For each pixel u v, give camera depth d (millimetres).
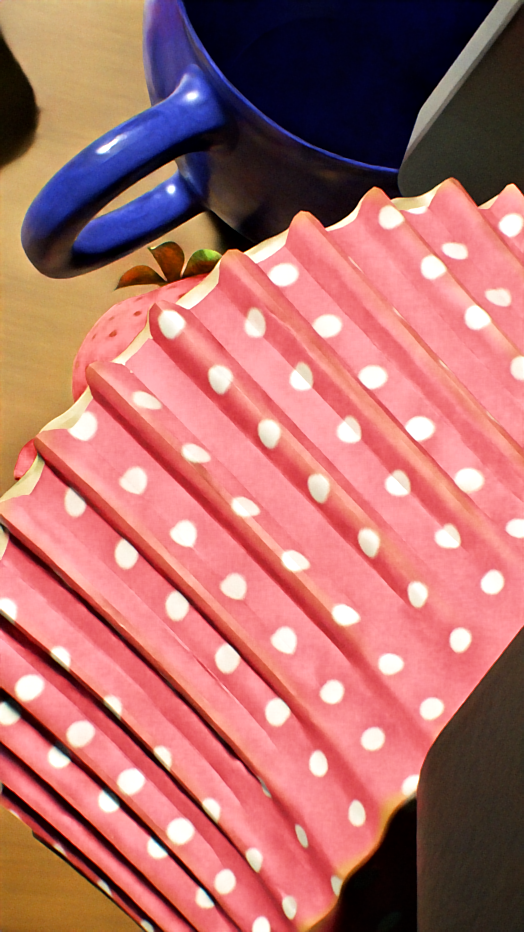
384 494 83
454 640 75
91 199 265
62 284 361
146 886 94
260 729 81
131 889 94
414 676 75
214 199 305
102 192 265
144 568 89
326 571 82
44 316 360
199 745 85
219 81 249
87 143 364
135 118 266
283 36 368
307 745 79
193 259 139
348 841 75
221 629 83
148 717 87
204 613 84
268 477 86
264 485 86
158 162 267
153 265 364
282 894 78
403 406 86
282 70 368
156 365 92
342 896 75
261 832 80
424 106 114
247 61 367
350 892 75
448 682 75
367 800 74
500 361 87
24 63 364
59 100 364
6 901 297
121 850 91
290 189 279
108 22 367
